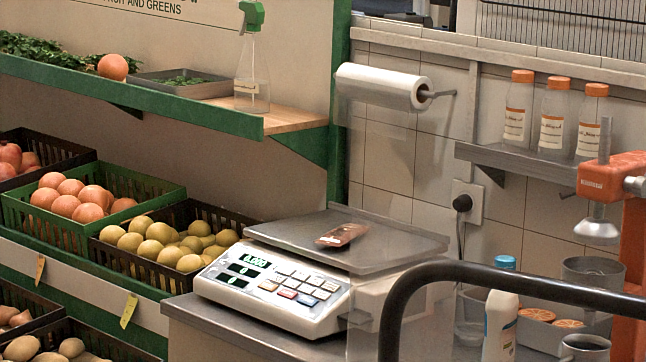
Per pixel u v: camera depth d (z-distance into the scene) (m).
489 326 2.399
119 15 3.598
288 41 3.143
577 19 2.660
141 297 2.966
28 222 3.270
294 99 3.157
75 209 3.138
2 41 3.846
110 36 3.641
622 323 2.340
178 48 3.439
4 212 3.343
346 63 2.914
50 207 3.238
